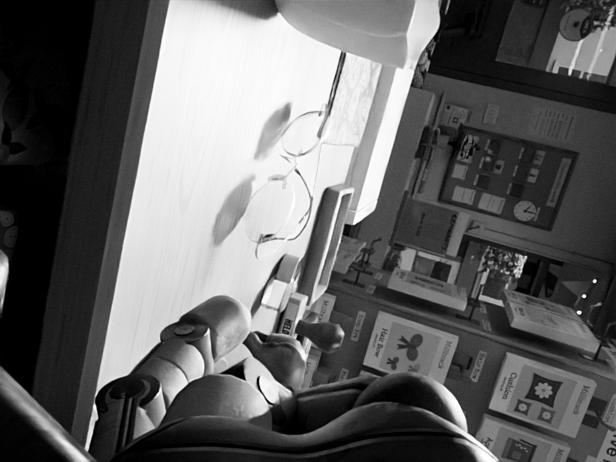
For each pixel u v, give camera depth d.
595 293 3.946
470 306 1.301
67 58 0.402
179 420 0.087
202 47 0.232
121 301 0.231
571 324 1.149
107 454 0.129
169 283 0.272
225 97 0.270
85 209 0.215
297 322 0.552
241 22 0.262
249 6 0.265
